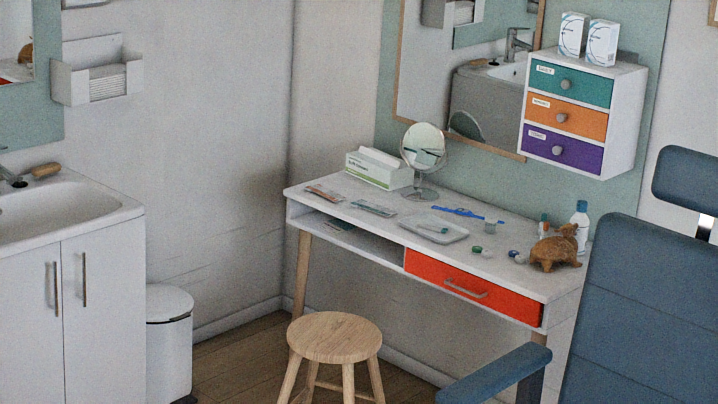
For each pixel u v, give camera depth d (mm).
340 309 4486
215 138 4177
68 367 3393
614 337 2854
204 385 4121
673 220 3425
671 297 2745
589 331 2898
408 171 3951
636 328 2812
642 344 2806
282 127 4420
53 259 3240
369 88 4124
